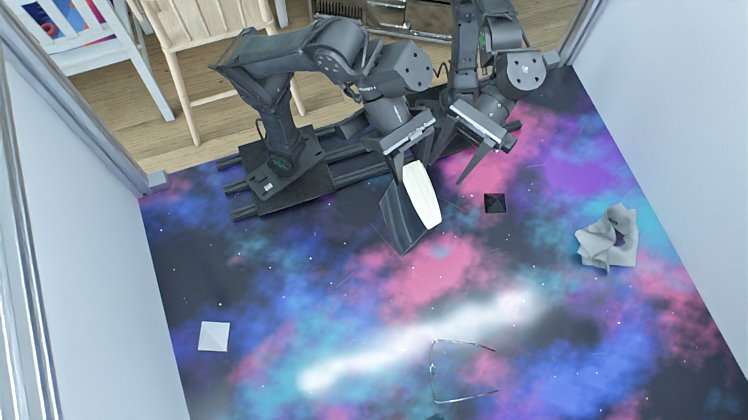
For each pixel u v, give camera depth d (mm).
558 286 1354
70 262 874
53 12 1750
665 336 1319
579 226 1408
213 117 2450
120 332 988
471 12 1208
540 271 1366
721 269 1257
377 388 1263
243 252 1364
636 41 1289
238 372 1267
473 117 976
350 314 1318
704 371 1293
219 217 1393
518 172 1455
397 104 897
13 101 856
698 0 1085
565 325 1322
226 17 1967
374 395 1258
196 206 1401
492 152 1473
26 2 1658
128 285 1116
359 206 1412
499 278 1357
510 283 1353
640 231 1407
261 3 1867
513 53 916
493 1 1027
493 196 1410
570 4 2709
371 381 1268
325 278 1347
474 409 1253
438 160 1461
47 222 838
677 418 1256
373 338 1301
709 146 1177
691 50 1141
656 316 1334
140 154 2381
